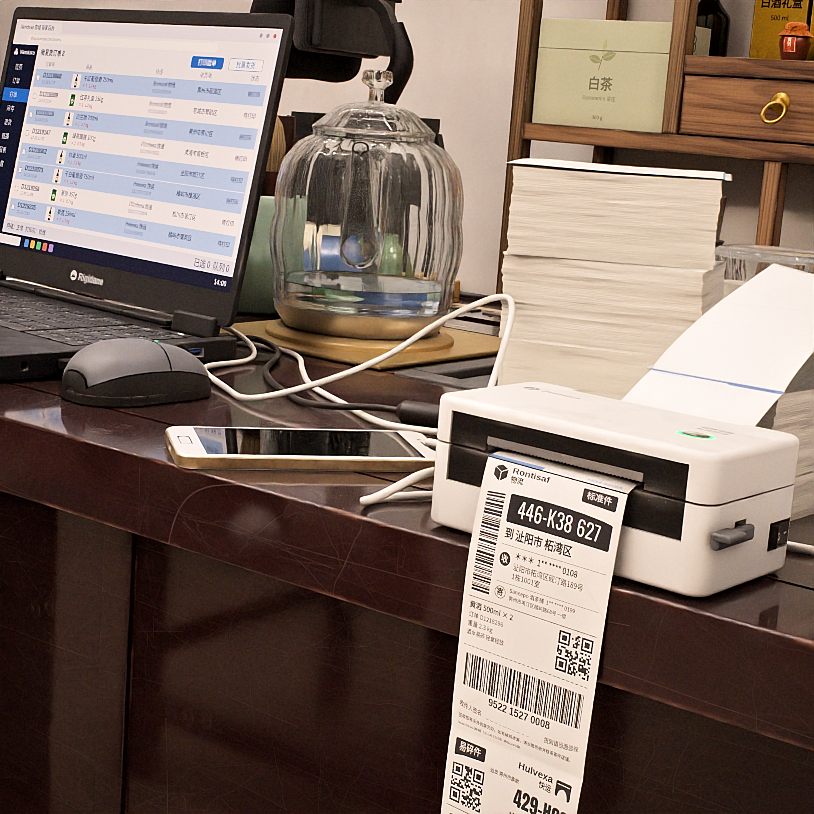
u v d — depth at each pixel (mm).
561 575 707
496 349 1312
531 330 1015
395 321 1256
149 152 1246
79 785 1315
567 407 746
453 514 755
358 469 866
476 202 3103
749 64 2397
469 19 3069
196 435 890
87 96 1308
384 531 767
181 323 1191
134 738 1267
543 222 996
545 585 712
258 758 1184
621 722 986
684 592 678
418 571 757
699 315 976
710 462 665
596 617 697
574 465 708
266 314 1429
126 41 1281
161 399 1006
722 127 2437
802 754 914
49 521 1304
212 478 835
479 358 1300
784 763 921
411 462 873
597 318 1000
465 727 749
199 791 1227
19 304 1256
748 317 851
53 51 1347
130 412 977
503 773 736
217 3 3466
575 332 1005
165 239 1222
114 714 1271
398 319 1256
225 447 866
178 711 1232
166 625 1230
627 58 2542
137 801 1273
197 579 1204
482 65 3061
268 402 1040
